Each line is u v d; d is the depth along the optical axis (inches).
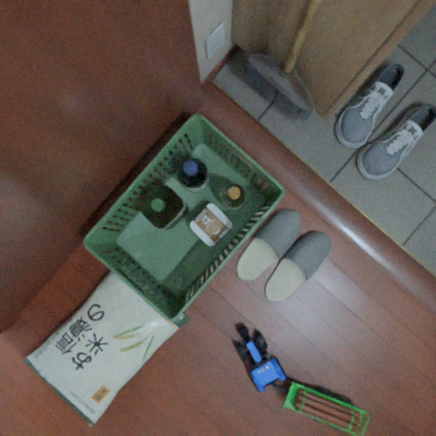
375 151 55.50
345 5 31.83
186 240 57.17
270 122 57.78
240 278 56.57
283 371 54.27
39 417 56.57
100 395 54.37
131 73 33.02
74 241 53.43
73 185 39.74
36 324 56.97
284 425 56.49
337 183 57.50
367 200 57.42
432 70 57.97
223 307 57.00
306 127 57.75
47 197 36.80
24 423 56.55
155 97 40.87
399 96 57.86
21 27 20.11
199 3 38.54
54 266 54.10
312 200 57.27
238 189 48.80
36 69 23.23
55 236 46.00
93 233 47.89
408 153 57.61
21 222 36.07
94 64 27.71
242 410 56.56
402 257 57.01
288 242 55.29
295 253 55.15
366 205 57.40
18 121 25.31
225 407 56.58
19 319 56.99
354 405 56.55
